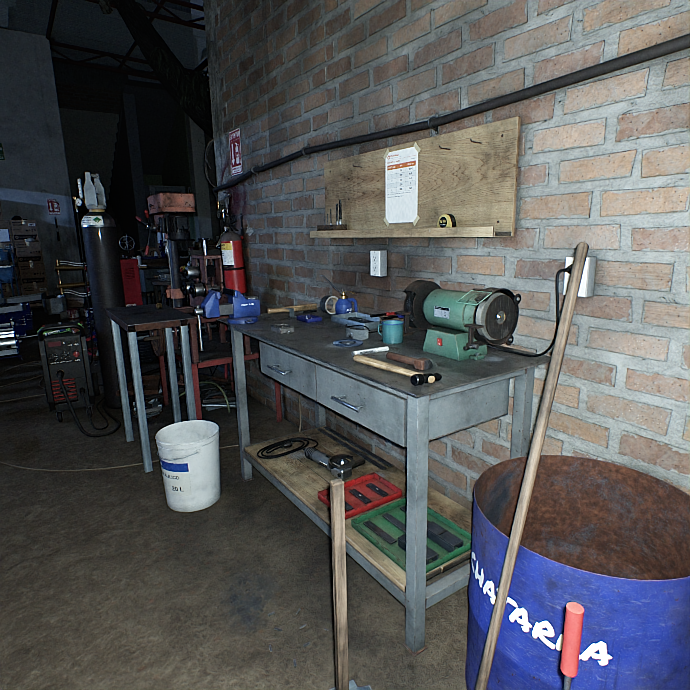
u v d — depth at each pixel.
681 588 0.998
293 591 1.821
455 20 1.774
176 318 2.710
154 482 2.648
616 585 1.002
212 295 2.266
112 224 3.560
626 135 1.349
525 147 1.615
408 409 1.386
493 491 1.505
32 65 8.678
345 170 2.407
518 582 1.126
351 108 2.346
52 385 3.414
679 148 1.250
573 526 1.578
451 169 1.847
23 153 8.830
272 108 2.991
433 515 1.922
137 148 11.136
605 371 1.495
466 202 1.810
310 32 2.539
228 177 3.719
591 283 1.475
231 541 2.125
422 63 1.930
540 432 1.070
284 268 3.163
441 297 1.649
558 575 1.051
